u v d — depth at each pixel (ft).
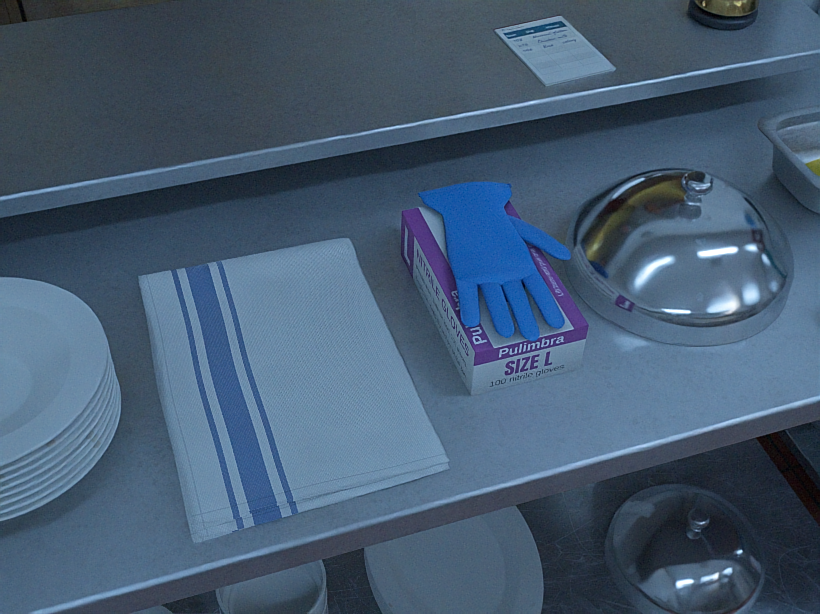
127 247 3.806
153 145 3.793
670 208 3.549
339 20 4.460
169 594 2.891
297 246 3.758
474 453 3.167
